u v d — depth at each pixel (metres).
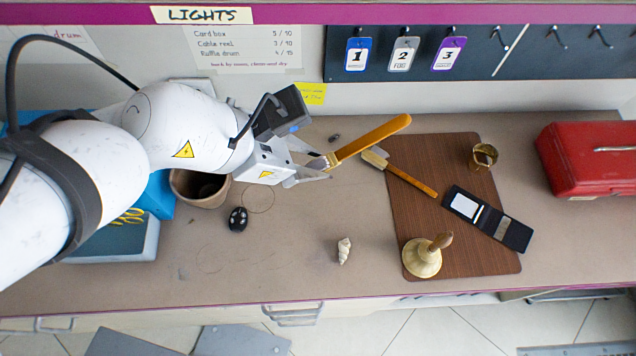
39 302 0.652
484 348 1.480
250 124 0.319
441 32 0.639
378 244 0.731
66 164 0.213
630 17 0.312
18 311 0.644
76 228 0.227
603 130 0.786
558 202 0.793
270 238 0.726
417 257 0.677
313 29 0.632
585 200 0.799
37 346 1.407
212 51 0.663
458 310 1.543
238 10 0.282
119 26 0.602
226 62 0.690
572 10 0.302
